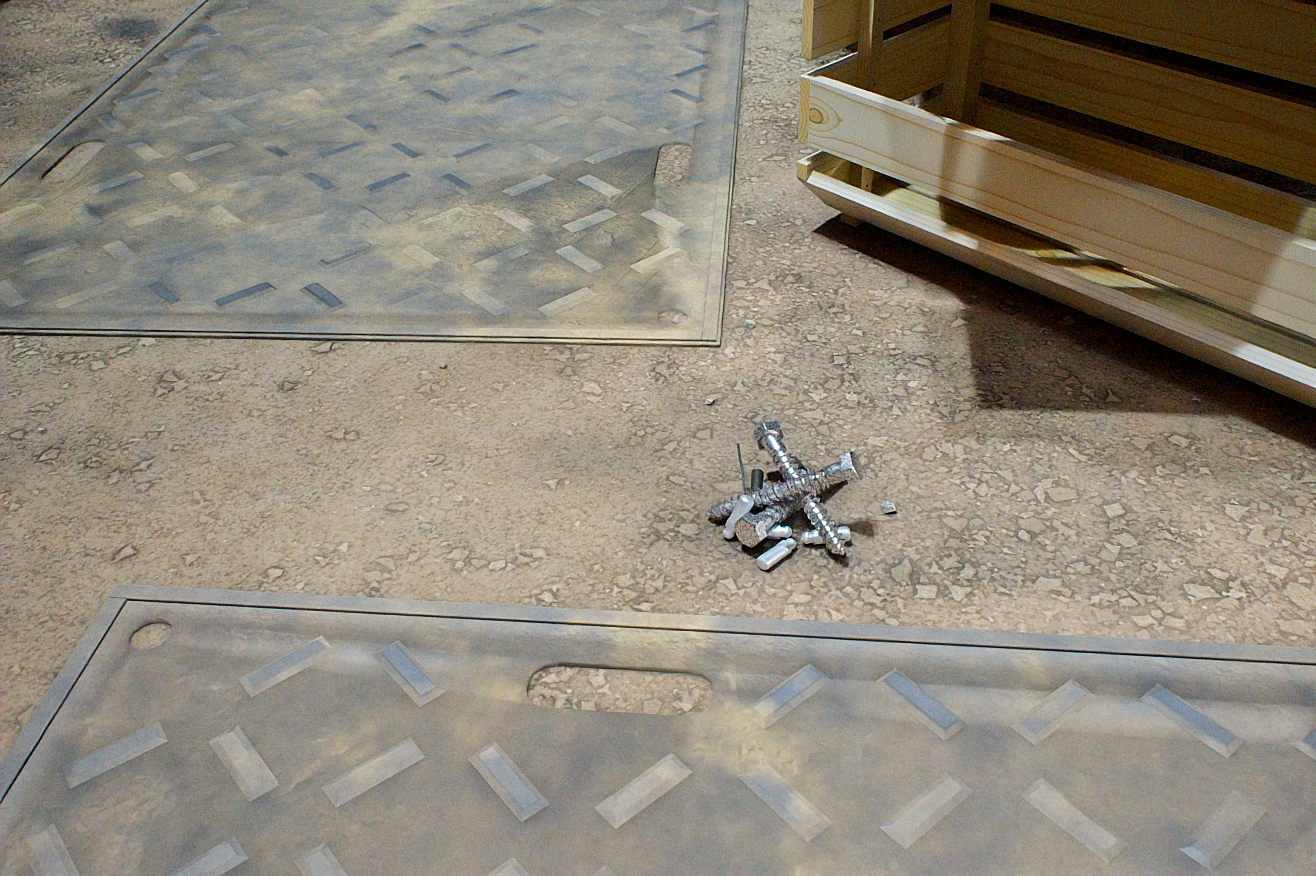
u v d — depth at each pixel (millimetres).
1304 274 977
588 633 909
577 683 878
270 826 786
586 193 1476
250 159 1581
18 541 1018
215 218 1454
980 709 842
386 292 1307
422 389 1171
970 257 1251
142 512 1041
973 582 946
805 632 900
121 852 774
